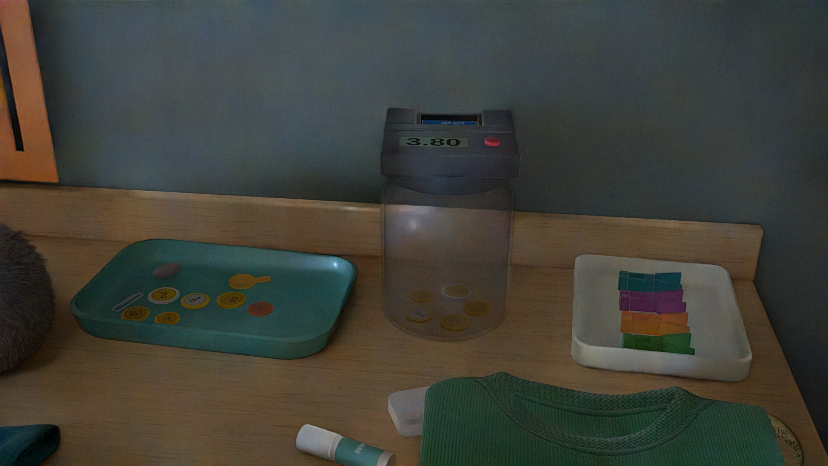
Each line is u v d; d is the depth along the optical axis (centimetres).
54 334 74.2
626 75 77.7
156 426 64.0
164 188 87.4
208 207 85.9
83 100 84.3
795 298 84.9
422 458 48.8
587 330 74.8
